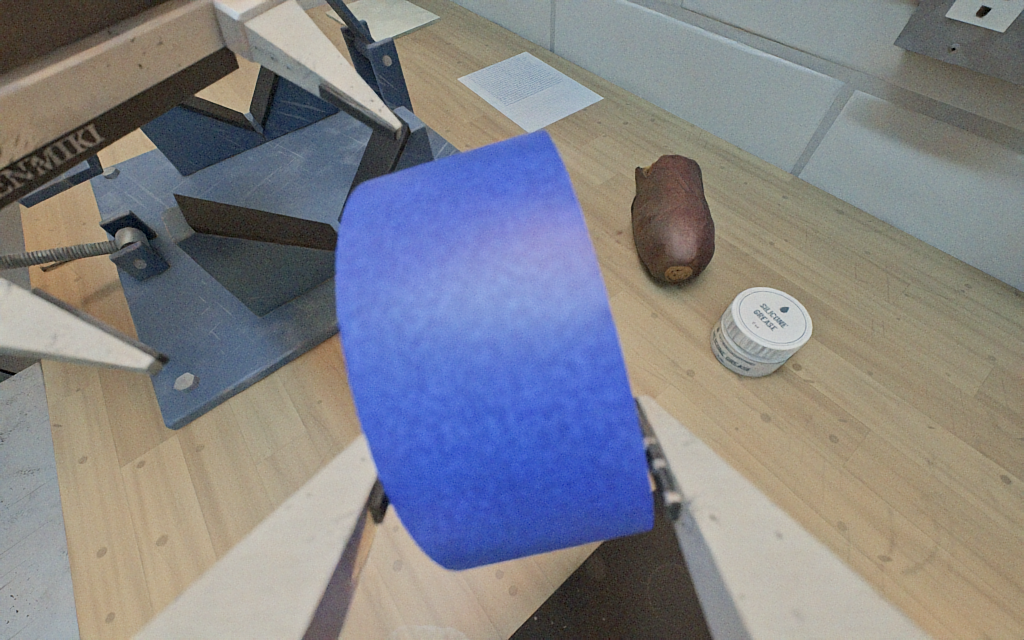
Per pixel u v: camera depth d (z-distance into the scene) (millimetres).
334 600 61
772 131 429
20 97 106
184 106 416
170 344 333
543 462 71
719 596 59
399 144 321
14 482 453
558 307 68
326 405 310
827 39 352
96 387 328
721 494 72
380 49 374
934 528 248
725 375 310
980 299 337
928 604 228
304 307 348
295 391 318
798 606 54
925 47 281
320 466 285
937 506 255
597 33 532
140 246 353
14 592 394
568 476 73
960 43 268
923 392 296
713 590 61
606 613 229
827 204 406
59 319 91
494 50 619
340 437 296
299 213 415
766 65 399
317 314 344
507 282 70
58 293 385
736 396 300
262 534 66
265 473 284
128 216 379
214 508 273
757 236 387
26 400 509
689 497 71
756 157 451
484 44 632
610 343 67
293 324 339
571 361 68
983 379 299
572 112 515
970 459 269
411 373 70
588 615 229
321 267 350
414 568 249
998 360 307
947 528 248
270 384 322
